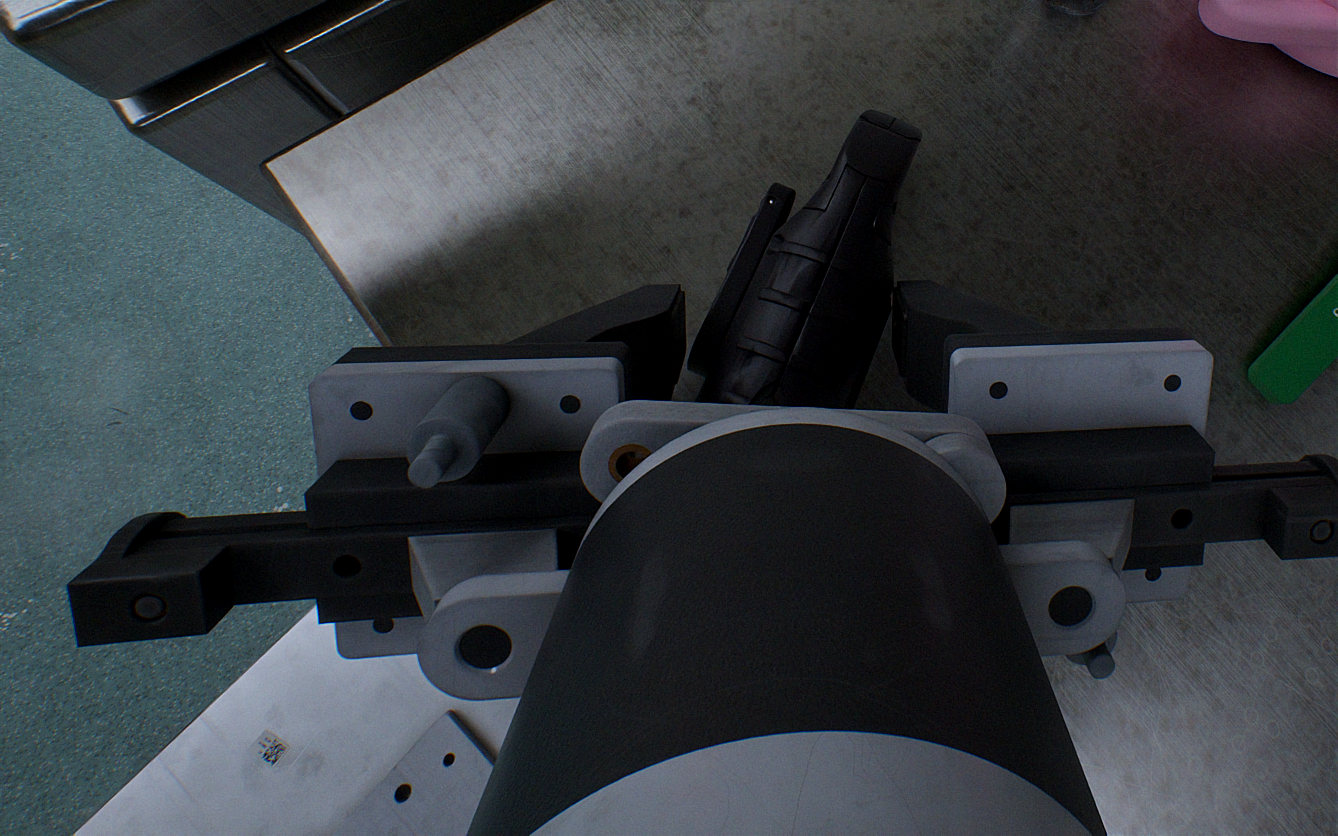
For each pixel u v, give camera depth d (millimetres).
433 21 276
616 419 103
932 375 178
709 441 94
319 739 510
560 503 114
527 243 233
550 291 228
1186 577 138
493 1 289
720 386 176
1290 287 265
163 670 879
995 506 106
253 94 246
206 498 944
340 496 110
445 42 287
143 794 490
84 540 913
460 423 105
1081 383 129
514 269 229
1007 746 60
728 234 243
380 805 495
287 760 504
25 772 835
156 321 1008
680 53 264
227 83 238
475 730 523
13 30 196
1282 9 266
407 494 111
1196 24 302
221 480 953
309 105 265
